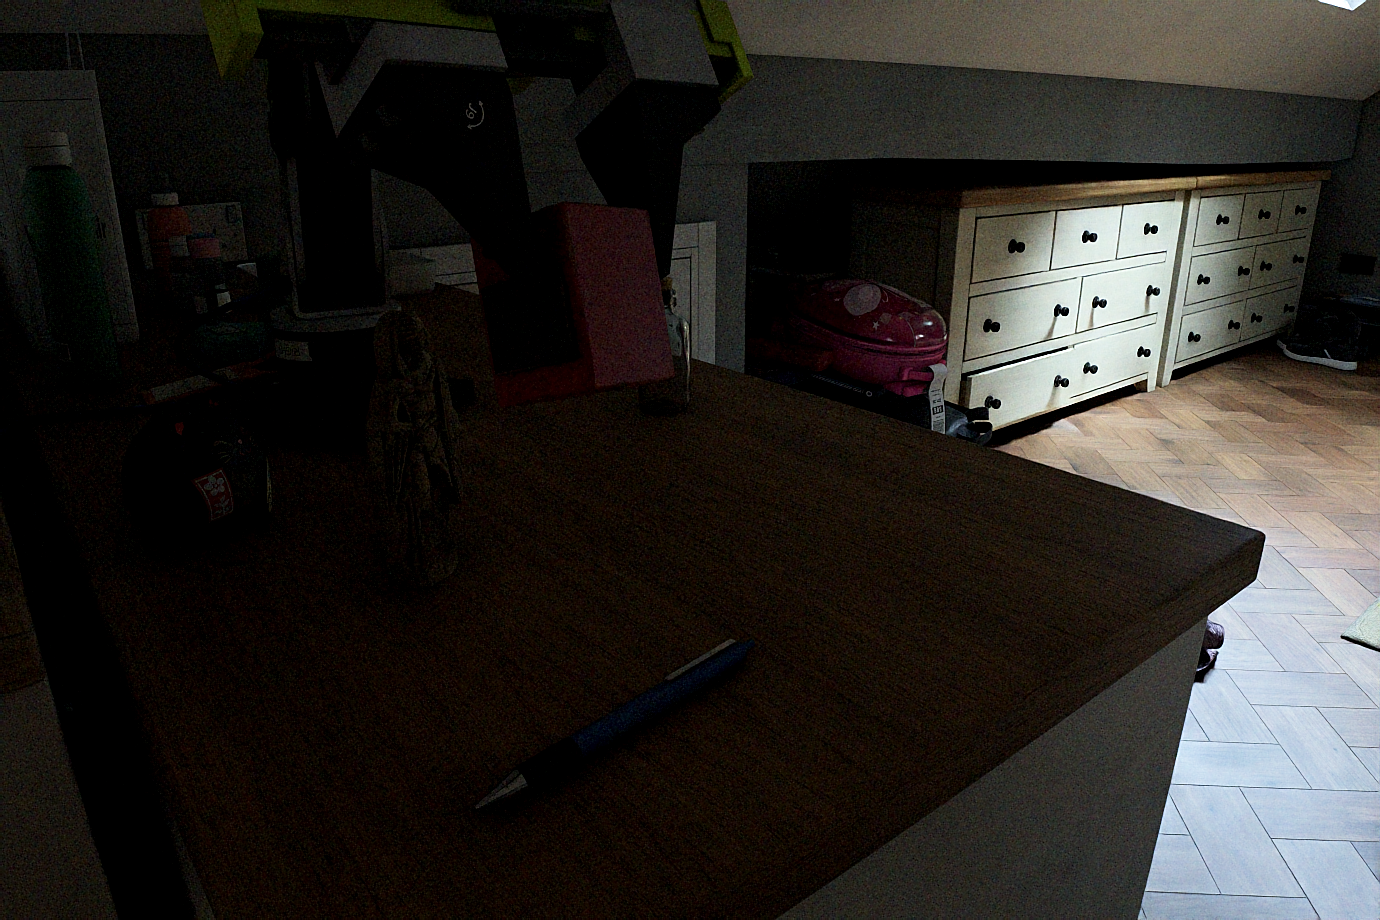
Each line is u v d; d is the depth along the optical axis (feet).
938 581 1.539
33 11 3.772
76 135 2.915
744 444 2.178
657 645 1.356
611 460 2.079
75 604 2.433
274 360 2.808
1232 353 13.314
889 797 1.087
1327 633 6.022
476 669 1.296
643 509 1.822
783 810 1.031
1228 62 9.946
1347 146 13.681
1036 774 1.428
